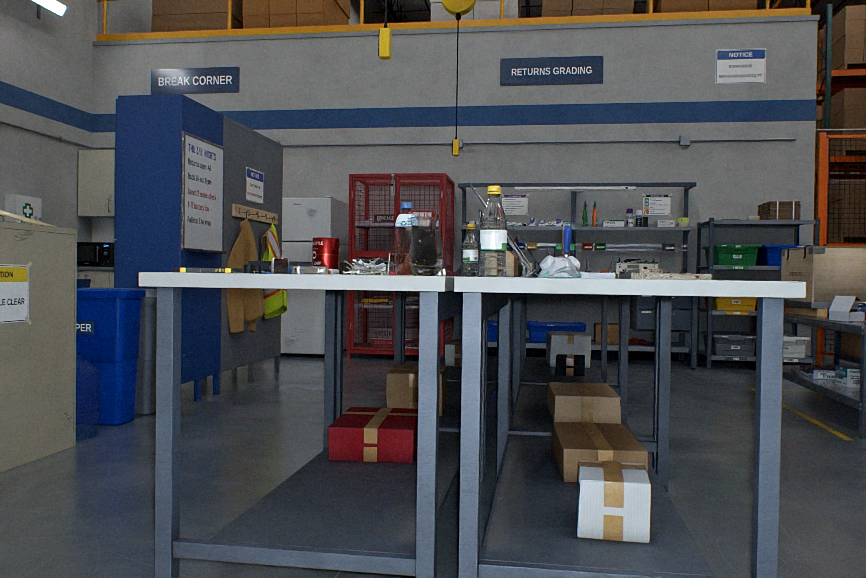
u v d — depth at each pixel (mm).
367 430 2636
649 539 1860
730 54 7775
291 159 8519
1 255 3139
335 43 8424
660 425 3014
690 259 7865
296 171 8512
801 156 7684
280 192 6440
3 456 3169
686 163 7859
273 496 2211
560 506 2155
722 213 7810
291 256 7727
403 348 4822
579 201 8033
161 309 1816
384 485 2345
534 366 5565
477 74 8184
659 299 3041
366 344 8123
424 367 1719
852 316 4544
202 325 5008
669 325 3004
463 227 7904
